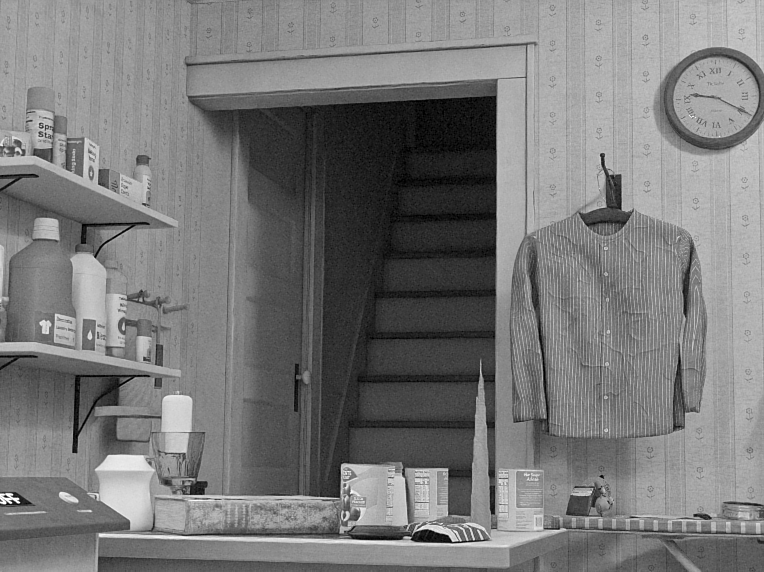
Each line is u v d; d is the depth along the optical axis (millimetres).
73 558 1780
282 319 5207
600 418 3600
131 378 3466
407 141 7092
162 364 3851
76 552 1788
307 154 5481
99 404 3626
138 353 3469
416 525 2033
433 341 6127
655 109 3904
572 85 3970
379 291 6426
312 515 2047
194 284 4278
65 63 3476
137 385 3663
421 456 5798
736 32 3877
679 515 3749
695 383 3537
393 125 6828
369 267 6321
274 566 1951
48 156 3043
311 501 2053
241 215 4644
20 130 3250
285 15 4211
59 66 3445
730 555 3705
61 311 3029
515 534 2168
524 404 3639
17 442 3210
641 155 3897
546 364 3632
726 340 3778
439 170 6927
